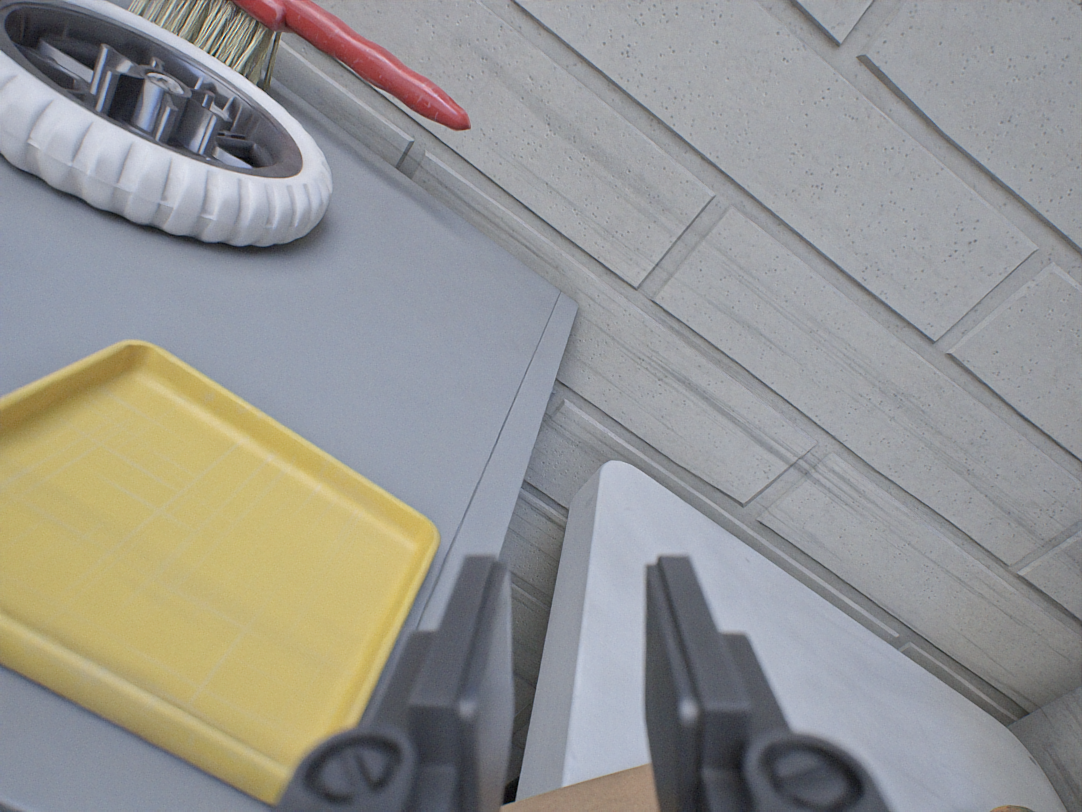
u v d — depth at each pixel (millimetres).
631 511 492
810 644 508
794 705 433
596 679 340
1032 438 521
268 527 185
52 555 146
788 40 423
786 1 417
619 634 378
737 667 88
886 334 497
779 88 436
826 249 476
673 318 518
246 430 202
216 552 170
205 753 130
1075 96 416
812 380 521
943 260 469
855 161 449
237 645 155
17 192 229
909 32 413
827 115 439
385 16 450
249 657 155
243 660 154
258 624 162
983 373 501
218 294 253
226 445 197
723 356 526
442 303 367
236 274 270
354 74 470
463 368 327
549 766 303
